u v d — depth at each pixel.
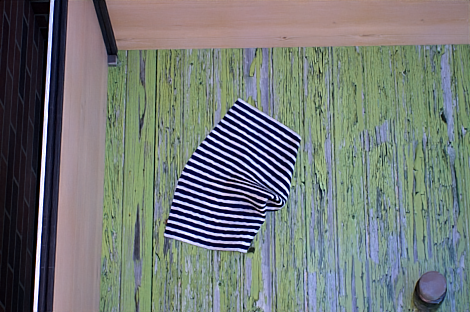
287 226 2.681
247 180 2.700
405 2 2.651
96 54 2.641
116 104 2.792
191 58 2.827
